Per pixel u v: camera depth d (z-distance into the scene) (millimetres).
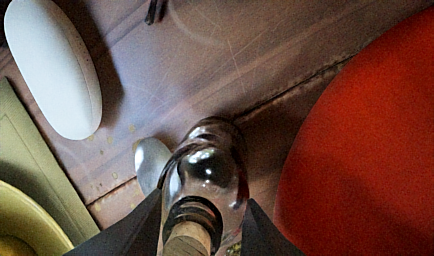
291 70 135
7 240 199
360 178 72
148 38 142
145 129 167
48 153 186
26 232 213
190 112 156
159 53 145
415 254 62
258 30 129
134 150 174
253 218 88
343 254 77
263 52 134
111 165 184
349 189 75
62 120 142
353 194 74
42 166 191
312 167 88
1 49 161
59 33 128
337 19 119
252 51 135
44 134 184
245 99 146
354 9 115
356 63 85
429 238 59
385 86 69
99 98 152
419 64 62
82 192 200
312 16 121
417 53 64
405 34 70
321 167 84
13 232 218
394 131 65
